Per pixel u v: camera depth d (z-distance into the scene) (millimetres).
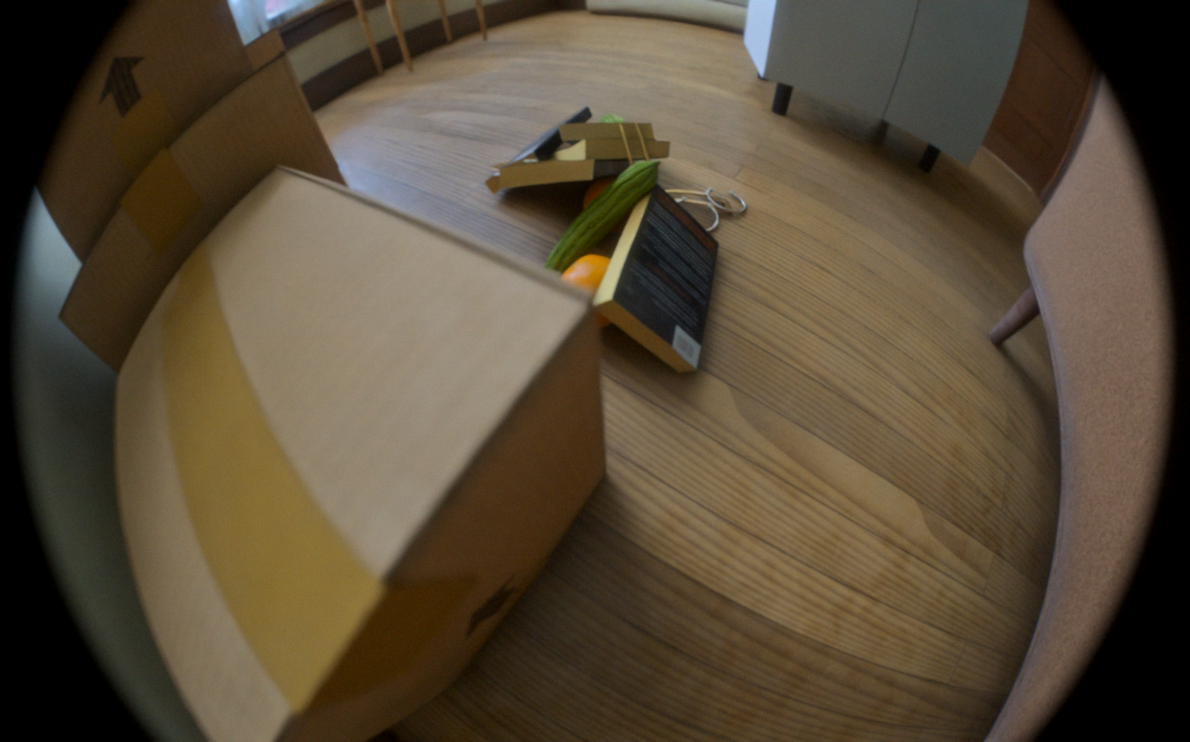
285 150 198
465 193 507
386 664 74
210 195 155
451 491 75
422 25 1233
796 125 628
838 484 270
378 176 579
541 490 133
